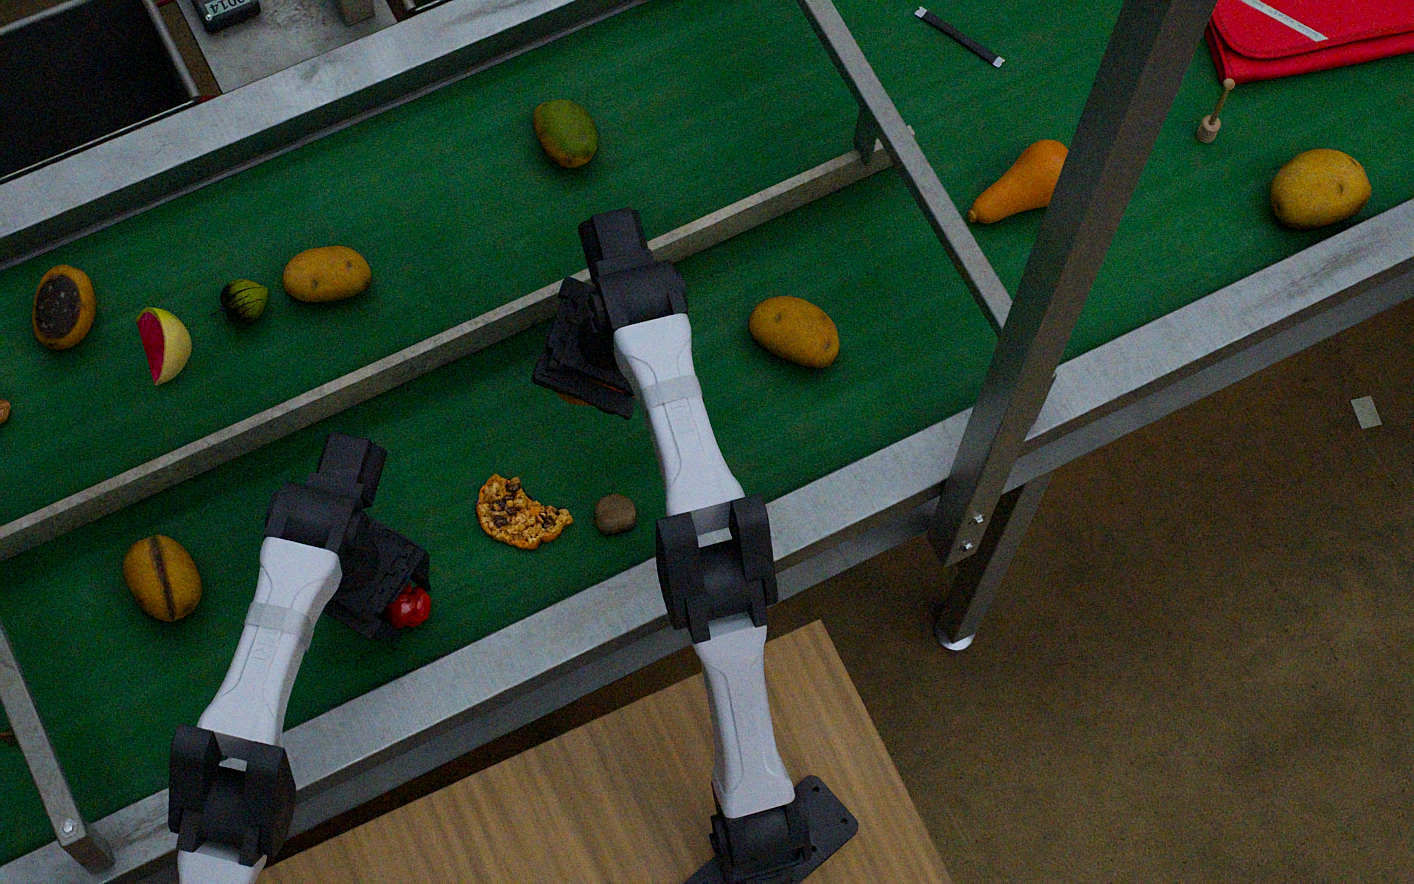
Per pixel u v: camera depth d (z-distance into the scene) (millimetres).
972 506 2240
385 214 2420
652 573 2232
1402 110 2503
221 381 2346
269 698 1911
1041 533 3195
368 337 2368
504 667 2193
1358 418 3271
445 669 2190
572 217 2426
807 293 2402
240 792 1929
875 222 2435
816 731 2240
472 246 2410
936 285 2410
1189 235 2440
